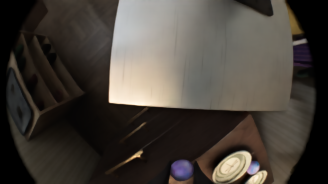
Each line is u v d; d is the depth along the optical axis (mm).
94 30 928
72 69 972
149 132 586
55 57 885
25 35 584
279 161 357
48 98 619
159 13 184
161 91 204
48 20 864
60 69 920
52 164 568
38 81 597
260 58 202
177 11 184
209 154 249
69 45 934
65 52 942
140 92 203
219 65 201
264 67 205
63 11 866
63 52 940
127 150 573
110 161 587
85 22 909
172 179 257
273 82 211
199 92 207
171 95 206
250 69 204
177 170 176
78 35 925
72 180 616
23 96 426
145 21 185
